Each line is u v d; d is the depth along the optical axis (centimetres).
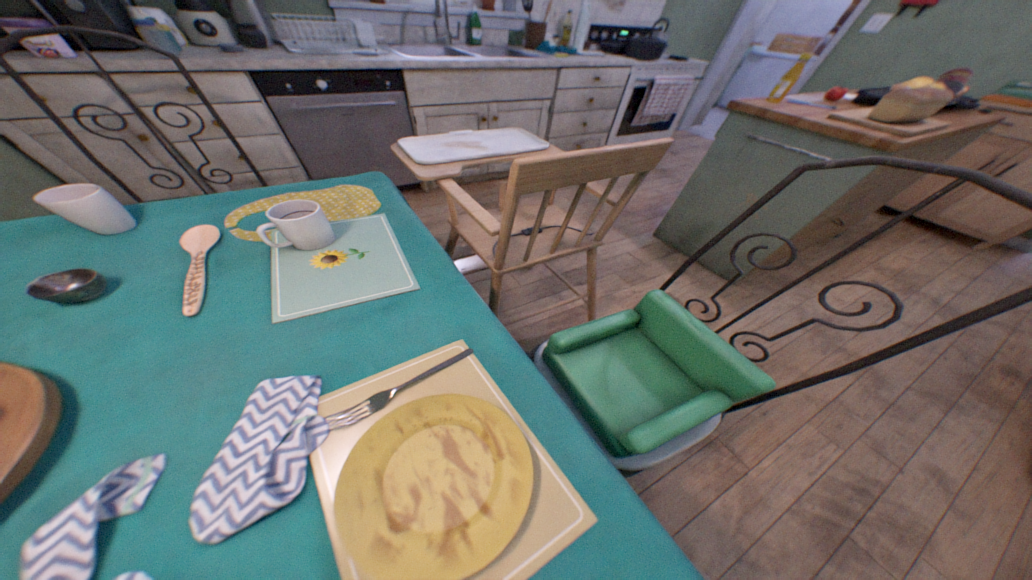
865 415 114.2
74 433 35.2
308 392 40.0
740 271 62.5
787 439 105.8
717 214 155.7
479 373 43.6
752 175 135.5
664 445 63.2
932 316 156.6
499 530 29.8
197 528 29.5
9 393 35.6
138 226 63.6
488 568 28.9
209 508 30.8
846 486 96.2
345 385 41.5
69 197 58.0
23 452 30.6
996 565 84.2
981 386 127.1
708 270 172.5
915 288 172.7
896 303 45.7
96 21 111.1
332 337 46.9
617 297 151.8
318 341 46.2
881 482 97.7
